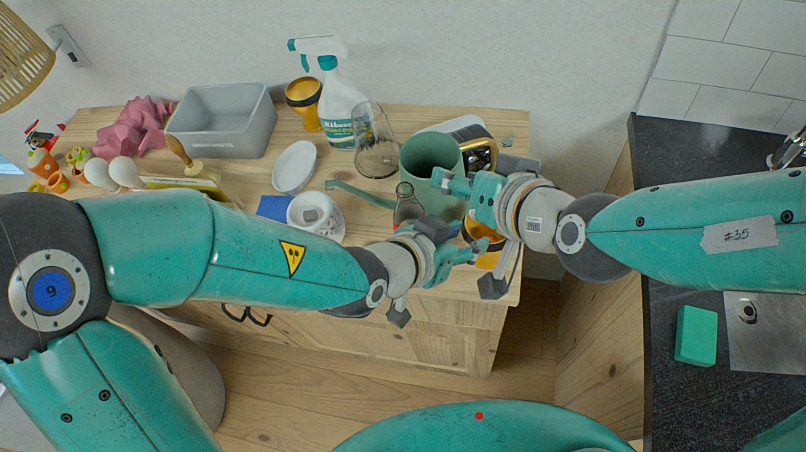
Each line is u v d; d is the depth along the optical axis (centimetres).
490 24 72.9
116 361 20.5
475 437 53.8
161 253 22.9
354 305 41.1
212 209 27.3
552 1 66.2
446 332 97.3
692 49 65.6
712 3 57.2
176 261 23.7
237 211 29.8
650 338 61.7
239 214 29.5
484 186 42.2
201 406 133.7
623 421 70.1
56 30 87.0
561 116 88.7
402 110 93.7
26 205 17.8
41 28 88.5
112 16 83.7
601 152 95.5
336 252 37.3
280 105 100.5
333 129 84.0
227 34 85.2
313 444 144.5
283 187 87.0
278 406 152.6
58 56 97.4
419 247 48.6
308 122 91.8
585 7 65.6
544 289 160.0
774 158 70.1
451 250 51.2
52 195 19.9
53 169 101.9
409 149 70.4
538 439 52.4
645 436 57.0
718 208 21.5
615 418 74.7
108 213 21.4
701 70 68.6
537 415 54.4
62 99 114.7
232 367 162.3
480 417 55.3
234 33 84.7
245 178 90.8
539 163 42.0
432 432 55.0
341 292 37.5
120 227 21.4
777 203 18.5
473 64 81.7
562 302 149.4
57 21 86.1
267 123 92.8
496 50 77.7
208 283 26.7
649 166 75.9
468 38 76.6
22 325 16.5
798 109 68.5
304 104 85.1
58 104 117.4
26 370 17.3
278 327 129.1
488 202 41.4
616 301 85.4
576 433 51.9
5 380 17.6
